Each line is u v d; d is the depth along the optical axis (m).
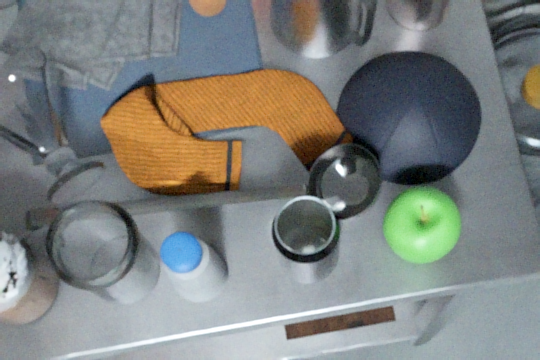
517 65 1.188
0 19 0.859
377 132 0.777
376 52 0.843
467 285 0.783
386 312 1.462
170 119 0.813
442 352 1.642
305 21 0.778
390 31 0.848
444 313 1.183
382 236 0.795
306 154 0.811
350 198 0.800
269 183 0.810
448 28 0.848
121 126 0.807
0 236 0.700
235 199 0.779
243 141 0.821
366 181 0.795
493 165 0.811
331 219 0.735
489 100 0.828
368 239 0.795
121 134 0.808
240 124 0.817
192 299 0.772
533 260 0.787
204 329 0.776
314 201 0.710
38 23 0.829
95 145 0.820
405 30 0.848
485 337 1.648
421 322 1.382
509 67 1.190
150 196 0.809
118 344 0.774
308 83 0.829
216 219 0.802
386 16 0.852
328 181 0.804
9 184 0.815
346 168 0.801
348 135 0.798
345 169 0.802
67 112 0.829
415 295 0.782
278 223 0.730
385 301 0.783
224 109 0.820
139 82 0.836
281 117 0.820
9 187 0.814
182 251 0.681
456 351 1.642
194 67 0.838
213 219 0.802
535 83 1.149
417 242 0.719
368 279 0.785
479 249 0.790
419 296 0.789
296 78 0.831
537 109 1.165
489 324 1.654
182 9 0.855
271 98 0.824
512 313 1.659
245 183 0.811
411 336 1.454
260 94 0.824
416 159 0.781
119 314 0.781
